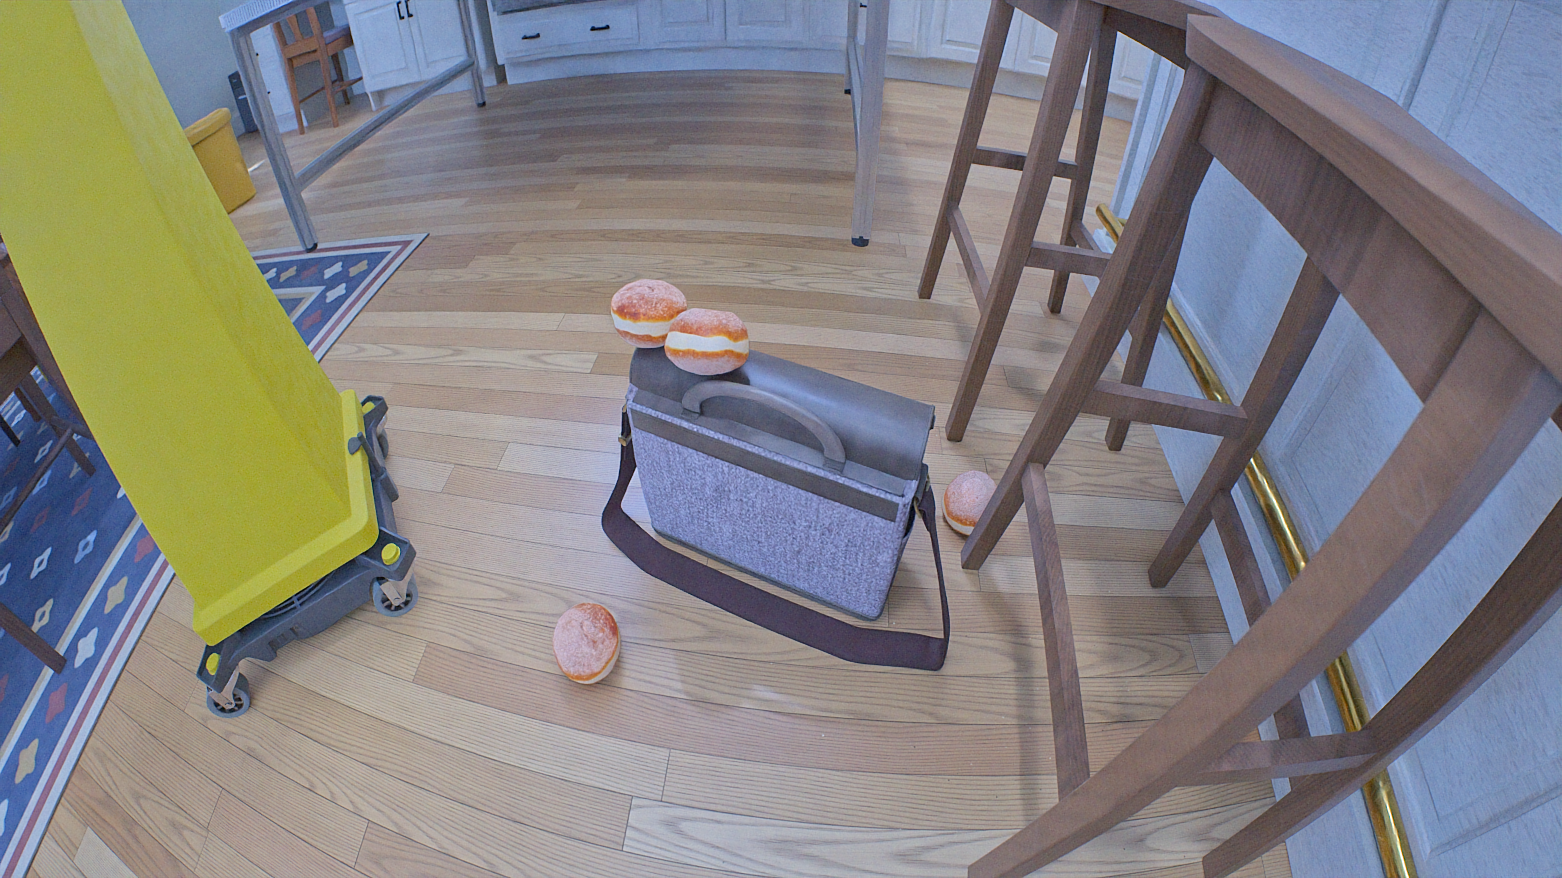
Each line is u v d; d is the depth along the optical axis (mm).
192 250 399
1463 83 273
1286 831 355
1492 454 111
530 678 662
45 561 669
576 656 627
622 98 2221
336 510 606
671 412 635
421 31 2353
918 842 542
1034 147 643
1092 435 934
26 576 636
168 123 386
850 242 1351
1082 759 394
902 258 1306
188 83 2497
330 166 1478
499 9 2235
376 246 1435
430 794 554
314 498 580
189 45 2416
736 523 691
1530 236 89
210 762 521
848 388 608
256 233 1655
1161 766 280
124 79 299
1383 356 425
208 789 497
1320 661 194
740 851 541
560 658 632
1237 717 230
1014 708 634
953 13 2124
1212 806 520
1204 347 801
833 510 605
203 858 439
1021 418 961
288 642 613
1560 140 181
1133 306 447
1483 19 232
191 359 421
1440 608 324
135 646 602
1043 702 636
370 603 714
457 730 609
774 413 597
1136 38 671
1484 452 112
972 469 886
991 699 644
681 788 584
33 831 361
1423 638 341
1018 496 645
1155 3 472
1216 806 519
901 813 563
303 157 2238
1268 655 216
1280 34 542
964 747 608
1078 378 513
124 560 703
